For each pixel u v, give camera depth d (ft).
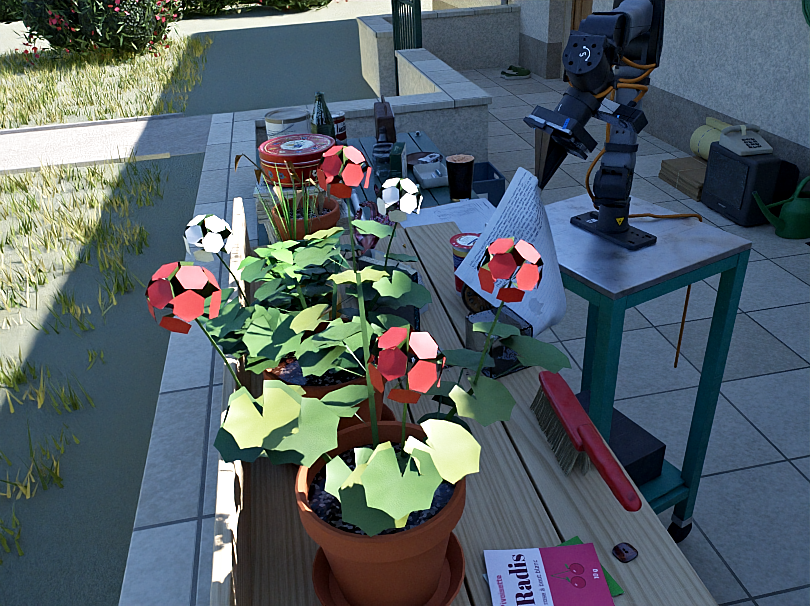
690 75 14.564
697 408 5.286
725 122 13.644
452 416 2.096
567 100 3.587
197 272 1.629
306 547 2.634
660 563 2.487
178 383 5.098
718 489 6.491
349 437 2.442
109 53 29.621
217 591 2.012
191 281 1.608
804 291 9.628
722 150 11.668
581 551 2.518
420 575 2.204
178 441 4.522
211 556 3.683
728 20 13.127
